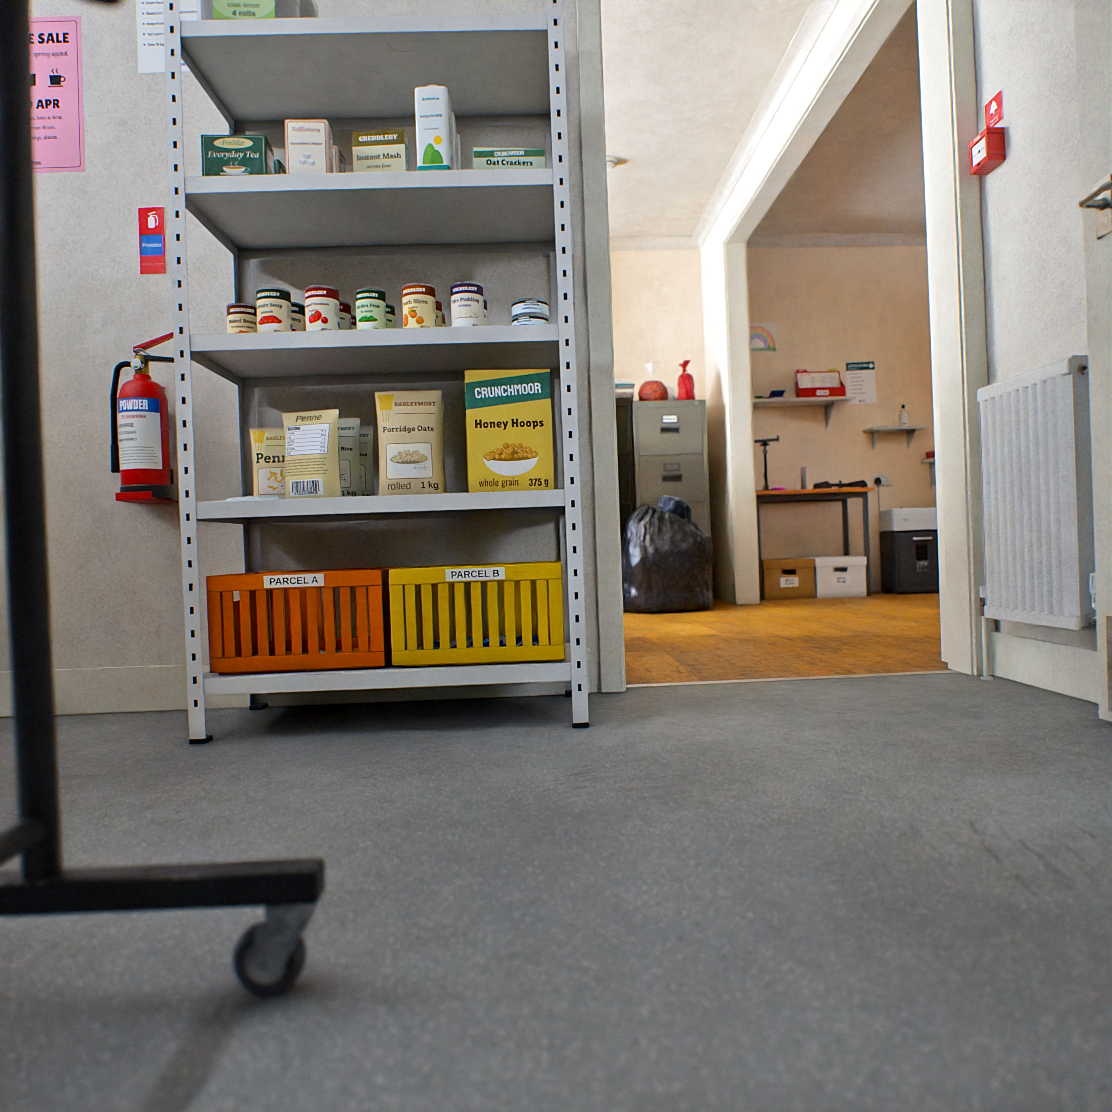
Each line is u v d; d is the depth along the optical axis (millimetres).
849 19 2976
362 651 1750
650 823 1121
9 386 689
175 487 2111
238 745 1680
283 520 2098
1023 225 1993
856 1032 626
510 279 2139
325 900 906
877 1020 640
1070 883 874
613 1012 667
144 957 786
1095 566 1588
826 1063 590
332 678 1716
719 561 5430
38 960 785
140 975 751
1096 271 1553
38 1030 665
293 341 1708
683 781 1314
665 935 796
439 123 1750
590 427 2150
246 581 1733
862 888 885
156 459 1993
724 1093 562
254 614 2004
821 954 747
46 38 2089
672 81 3691
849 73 3158
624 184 4740
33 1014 689
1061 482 1747
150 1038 650
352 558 2130
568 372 1727
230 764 1525
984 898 848
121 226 2101
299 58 1832
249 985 703
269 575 1736
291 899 702
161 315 2106
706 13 3217
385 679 1720
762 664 2528
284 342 1707
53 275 2095
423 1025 658
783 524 5689
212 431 2114
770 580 5234
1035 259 1952
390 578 1748
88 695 2089
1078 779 1239
